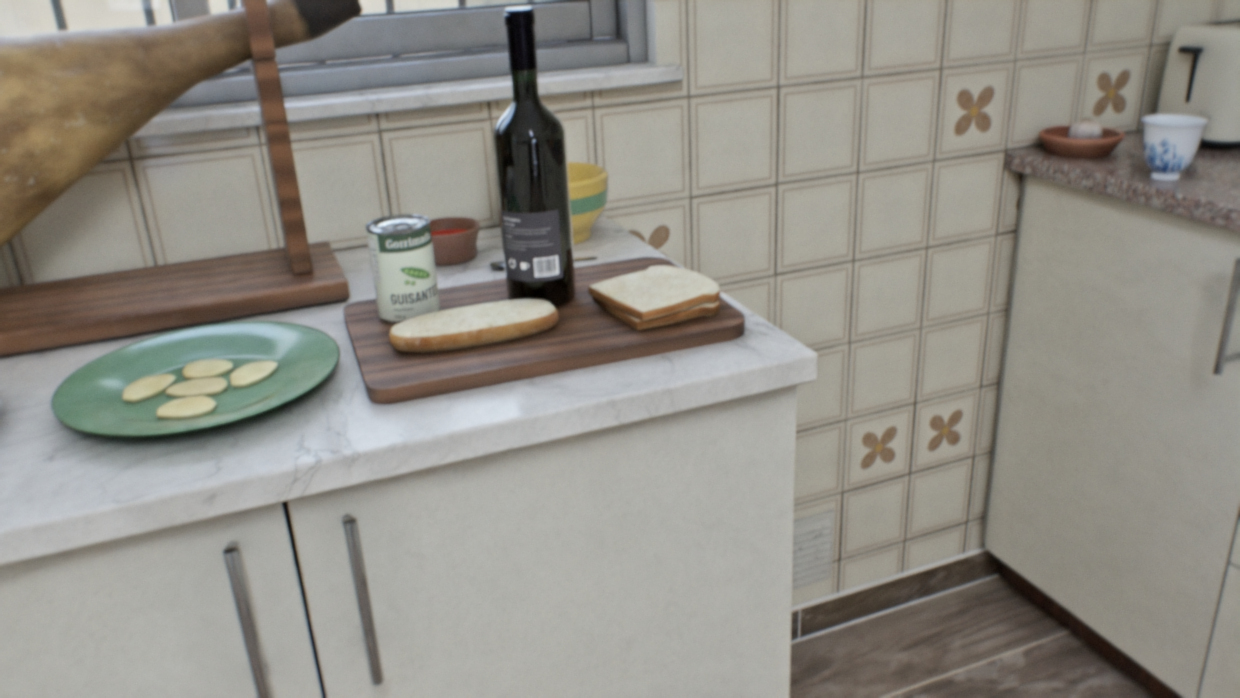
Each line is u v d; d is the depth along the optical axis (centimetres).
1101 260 159.6
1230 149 164.8
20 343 103.2
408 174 134.8
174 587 83.1
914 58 158.8
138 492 76.9
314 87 129.4
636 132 145.2
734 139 151.6
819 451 179.7
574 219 128.4
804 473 180.2
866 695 178.6
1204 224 141.4
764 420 100.7
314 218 132.1
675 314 99.7
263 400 87.7
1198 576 153.5
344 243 134.7
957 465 194.5
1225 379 142.9
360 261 129.4
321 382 94.5
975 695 177.5
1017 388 183.1
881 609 199.0
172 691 86.3
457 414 87.0
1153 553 160.8
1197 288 144.4
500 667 98.8
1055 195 166.1
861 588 195.0
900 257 171.5
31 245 120.6
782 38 148.9
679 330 98.4
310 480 80.6
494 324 96.8
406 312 102.6
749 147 153.1
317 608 88.8
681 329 98.7
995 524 195.9
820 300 168.2
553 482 93.7
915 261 173.1
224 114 121.0
